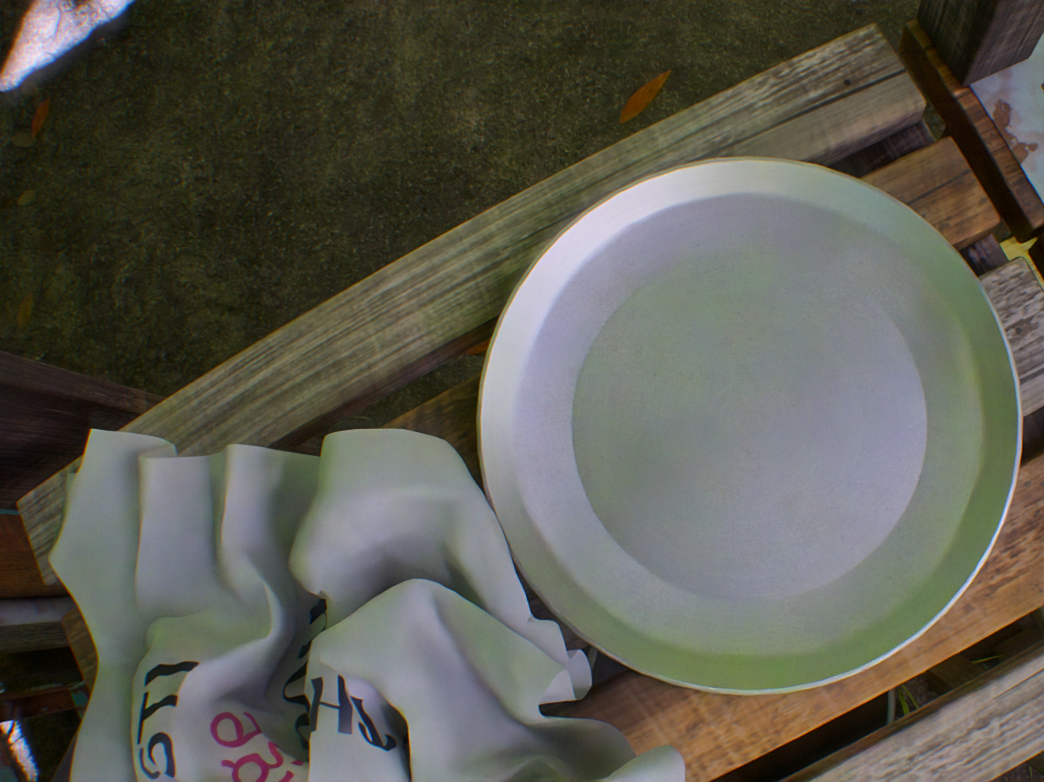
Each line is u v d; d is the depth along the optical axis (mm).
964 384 367
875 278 375
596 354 379
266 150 1287
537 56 1280
